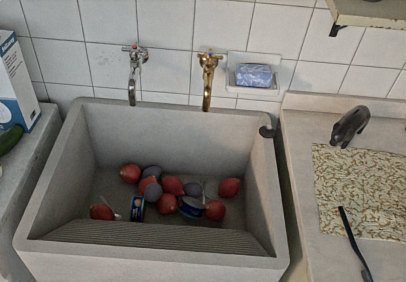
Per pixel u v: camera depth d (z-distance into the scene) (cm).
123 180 130.8
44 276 86.7
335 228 83.2
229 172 132.5
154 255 78.8
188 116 114.0
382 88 107.0
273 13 91.7
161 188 118.0
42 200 86.5
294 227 92.3
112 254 78.3
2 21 96.4
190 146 123.6
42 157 104.0
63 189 100.1
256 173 111.6
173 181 123.2
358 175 95.0
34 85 111.5
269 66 99.3
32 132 102.7
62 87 111.6
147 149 125.5
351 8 67.8
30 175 97.0
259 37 96.7
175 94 111.8
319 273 75.5
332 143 96.6
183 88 110.0
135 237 91.9
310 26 93.8
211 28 95.3
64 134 101.7
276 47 98.6
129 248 79.5
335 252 79.1
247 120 114.2
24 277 98.2
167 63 103.7
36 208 84.7
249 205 118.3
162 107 112.7
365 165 97.7
